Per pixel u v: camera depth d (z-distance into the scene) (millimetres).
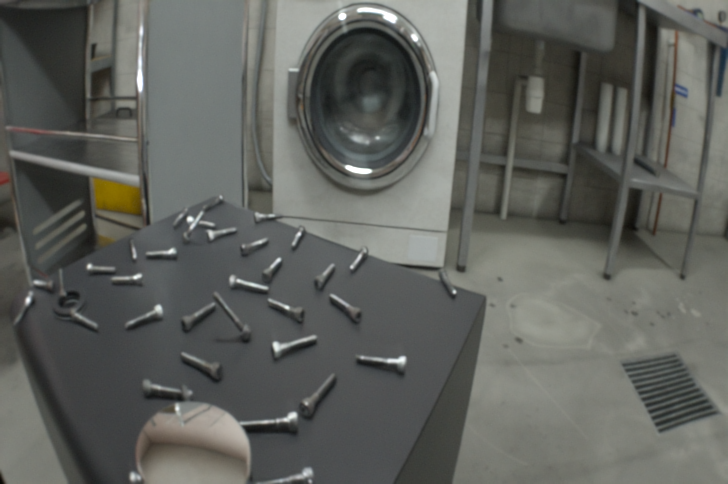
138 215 1561
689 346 1021
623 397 875
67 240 1265
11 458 489
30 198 821
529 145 1869
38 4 754
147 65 575
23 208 794
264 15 1697
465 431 818
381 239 1388
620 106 1649
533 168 1845
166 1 600
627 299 1308
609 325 1168
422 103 1228
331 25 1169
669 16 1137
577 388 925
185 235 460
